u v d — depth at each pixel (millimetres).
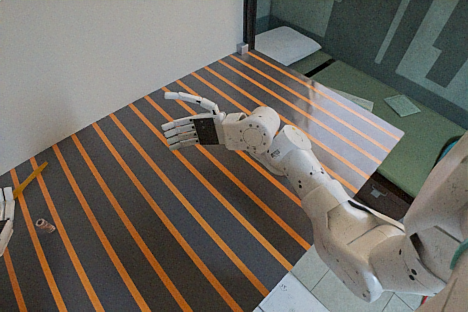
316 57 1605
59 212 568
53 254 505
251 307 454
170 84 884
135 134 729
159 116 778
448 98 1213
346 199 438
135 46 707
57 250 511
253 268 499
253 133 492
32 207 574
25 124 608
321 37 1617
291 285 773
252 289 474
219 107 805
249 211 578
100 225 551
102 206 581
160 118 772
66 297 454
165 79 862
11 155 625
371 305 1049
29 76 550
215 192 609
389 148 703
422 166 1053
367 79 1454
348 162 670
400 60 1306
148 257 509
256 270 497
